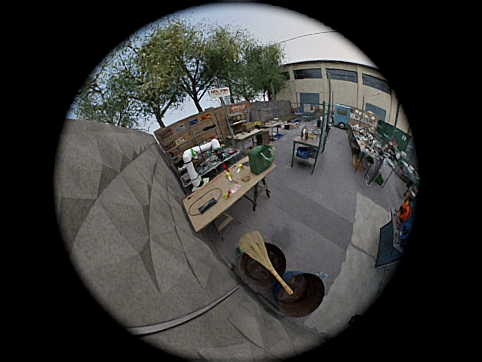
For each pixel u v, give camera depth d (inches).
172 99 154.30
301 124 218.18
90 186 4.03
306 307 12.35
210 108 135.14
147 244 10.70
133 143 25.26
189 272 13.94
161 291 5.90
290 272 28.77
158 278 7.47
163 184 42.45
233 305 12.85
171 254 14.38
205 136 155.26
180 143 92.50
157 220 19.03
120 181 11.87
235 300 15.50
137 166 22.94
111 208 7.19
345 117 132.98
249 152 48.27
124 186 12.52
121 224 7.77
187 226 36.33
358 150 68.84
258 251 31.47
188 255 20.64
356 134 67.31
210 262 28.13
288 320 12.66
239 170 58.84
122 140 16.56
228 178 55.63
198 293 10.88
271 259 42.00
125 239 6.66
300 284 26.80
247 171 56.18
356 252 22.30
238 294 19.70
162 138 75.86
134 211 12.15
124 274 3.33
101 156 6.81
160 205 25.57
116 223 6.81
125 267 4.04
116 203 8.53
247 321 8.07
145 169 27.60
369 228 24.85
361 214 34.76
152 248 11.41
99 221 4.06
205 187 54.79
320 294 13.08
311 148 84.99
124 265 4.09
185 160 44.09
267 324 8.65
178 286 8.94
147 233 12.84
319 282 16.96
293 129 190.17
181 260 15.29
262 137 128.62
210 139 116.38
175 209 38.79
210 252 35.66
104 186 7.00
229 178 54.95
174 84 118.78
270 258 42.57
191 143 145.27
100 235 3.34
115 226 6.28
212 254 36.06
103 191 6.59
